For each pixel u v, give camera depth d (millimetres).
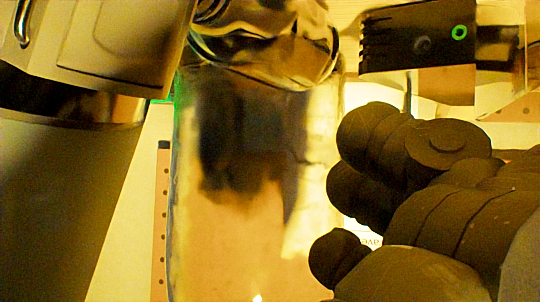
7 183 81
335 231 109
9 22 74
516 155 517
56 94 82
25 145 81
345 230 110
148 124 626
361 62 243
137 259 621
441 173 71
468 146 74
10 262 87
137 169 627
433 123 79
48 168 86
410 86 272
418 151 74
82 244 101
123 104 96
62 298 102
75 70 77
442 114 447
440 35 218
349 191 97
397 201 90
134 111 101
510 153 519
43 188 86
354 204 97
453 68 220
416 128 78
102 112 91
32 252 90
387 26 233
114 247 630
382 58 234
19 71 77
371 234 439
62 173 89
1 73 76
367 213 95
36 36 71
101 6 75
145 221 621
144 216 622
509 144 520
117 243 629
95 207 101
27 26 71
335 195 99
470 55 210
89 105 88
